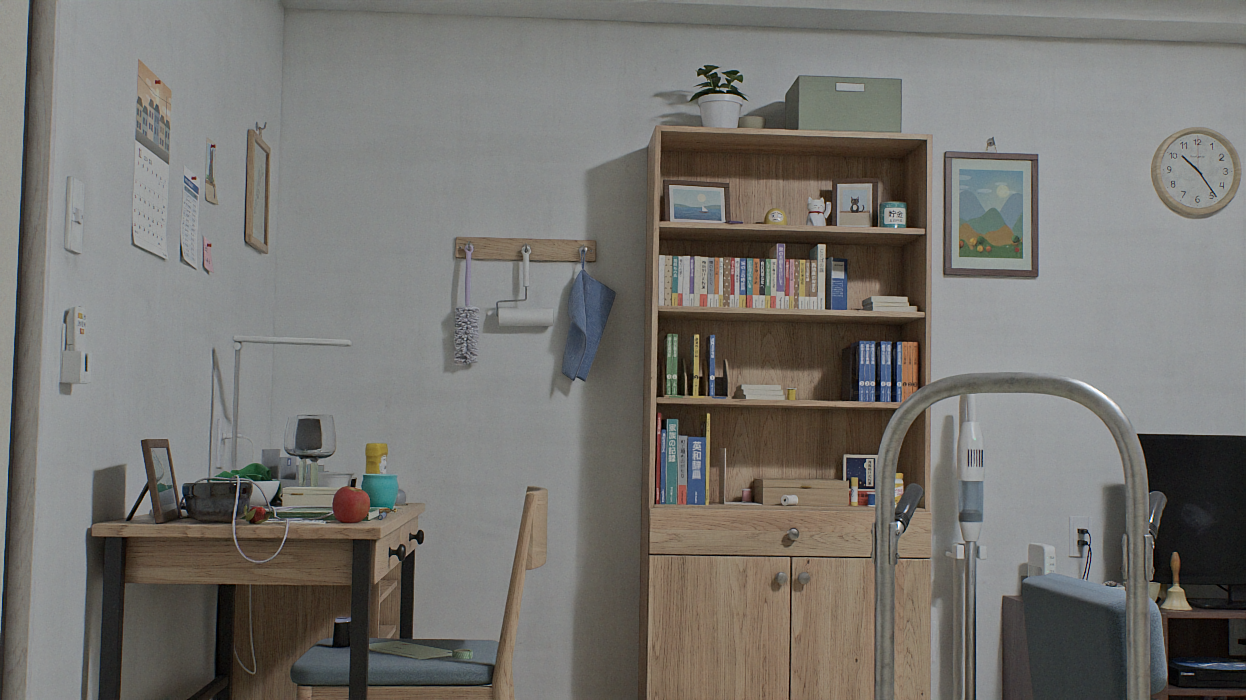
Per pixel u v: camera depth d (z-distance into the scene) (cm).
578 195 429.2
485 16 430.6
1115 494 434.6
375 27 428.2
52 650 233.1
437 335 423.9
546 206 428.4
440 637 418.7
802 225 405.8
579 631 421.4
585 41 432.1
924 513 400.0
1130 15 423.1
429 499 420.9
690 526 395.4
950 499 431.1
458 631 419.1
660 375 417.9
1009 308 435.9
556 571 422.0
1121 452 207.1
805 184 433.0
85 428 247.3
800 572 396.6
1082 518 432.7
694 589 394.4
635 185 430.5
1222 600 415.6
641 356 427.5
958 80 439.1
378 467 332.8
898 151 425.5
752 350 428.9
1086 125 440.9
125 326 269.8
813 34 437.0
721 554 395.5
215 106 340.0
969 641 410.4
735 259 409.8
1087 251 438.6
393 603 415.3
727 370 412.3
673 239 427.6
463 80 429.0
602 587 422.7
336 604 355.0
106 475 260.0
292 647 353.7
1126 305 438.3
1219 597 434.8
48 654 231.2
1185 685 397.3
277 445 418.9
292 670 280.4
